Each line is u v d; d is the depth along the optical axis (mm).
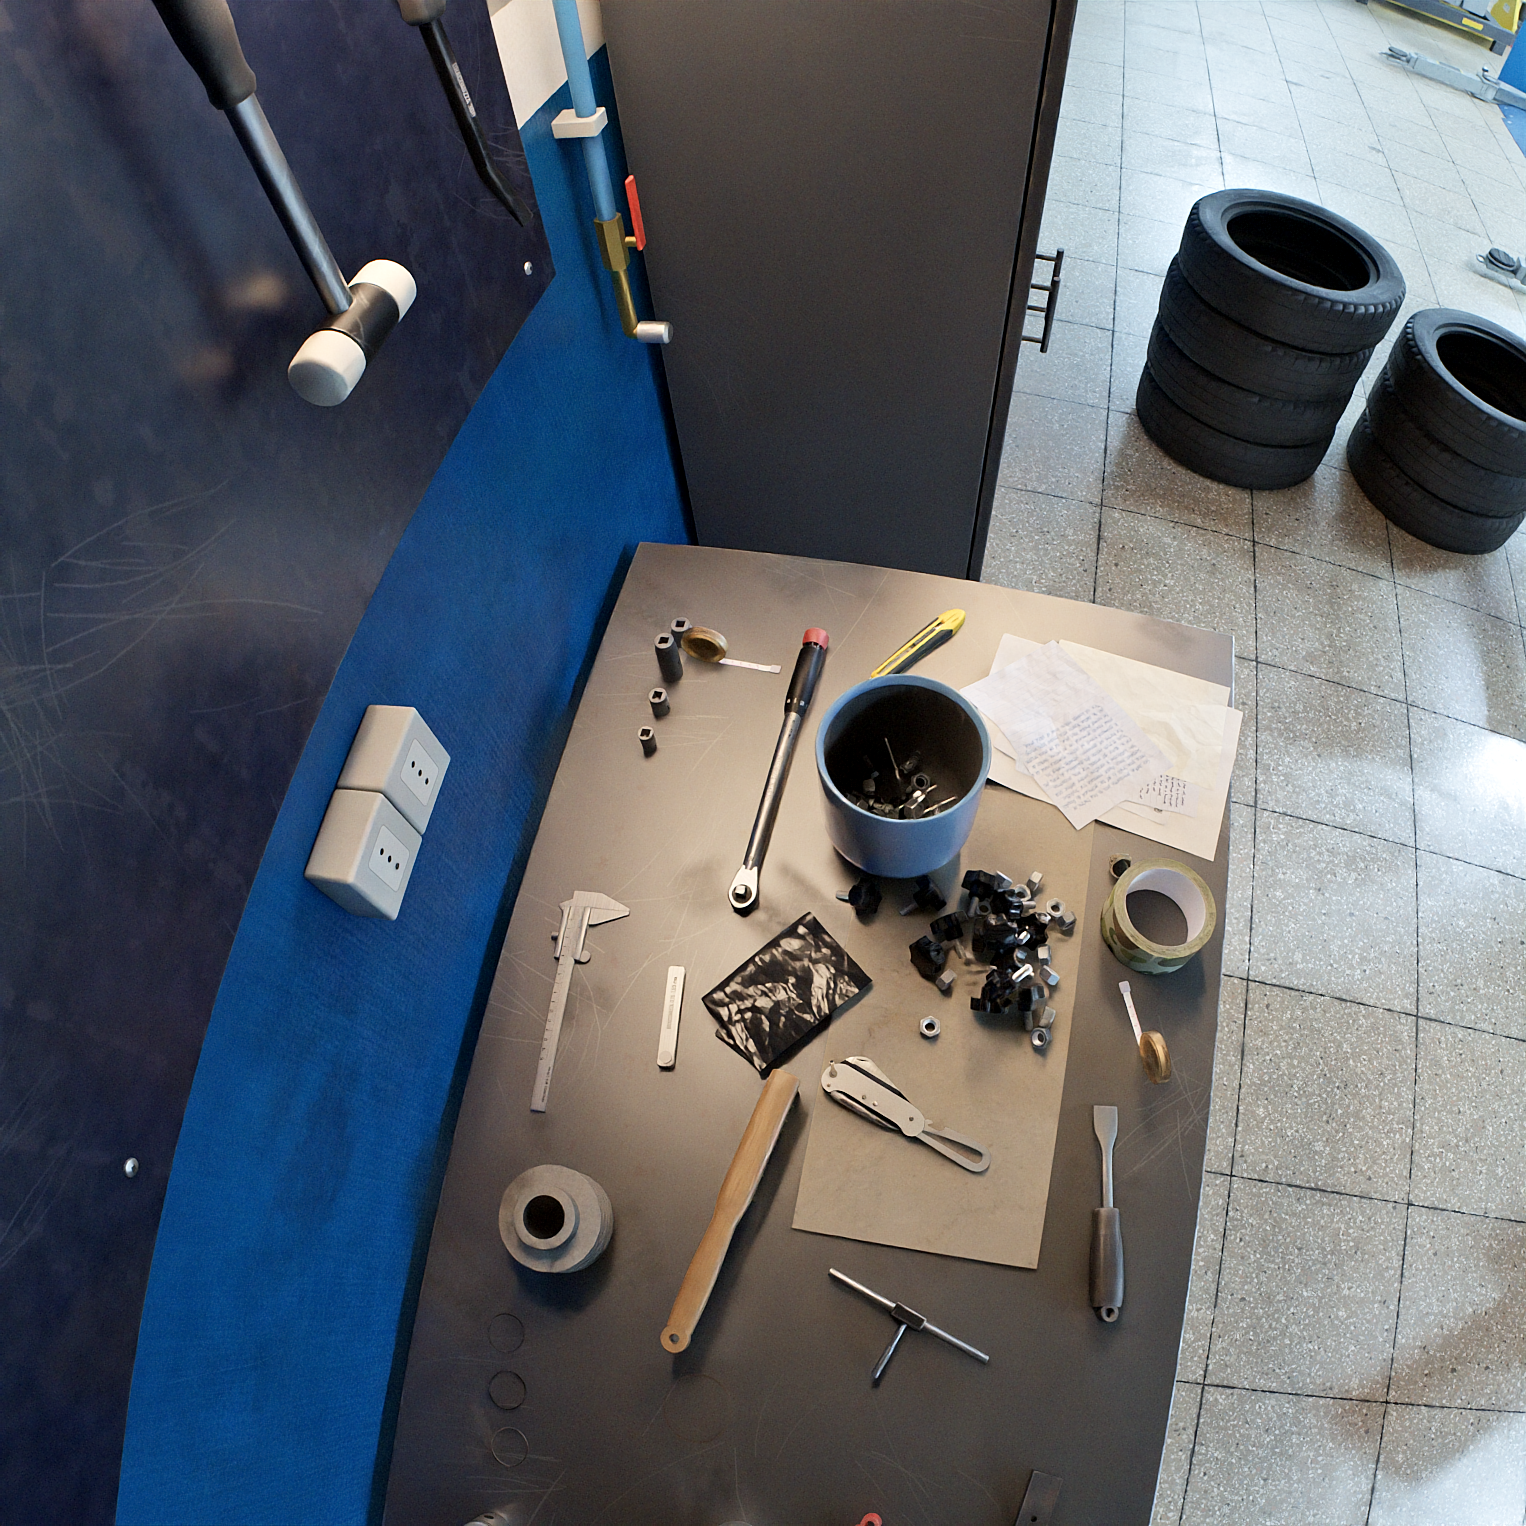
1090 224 2448
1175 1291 901
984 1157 917
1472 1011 1855
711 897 981
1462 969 1876
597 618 1071
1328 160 2685
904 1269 902
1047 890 985
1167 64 2859
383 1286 846
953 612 1048
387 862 664
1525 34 2670
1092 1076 946
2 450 264
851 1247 906
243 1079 592
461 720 810
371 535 568
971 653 1053
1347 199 2604
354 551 555
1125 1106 940
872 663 1047
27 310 243
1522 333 2452
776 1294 895
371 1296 823
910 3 526
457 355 589
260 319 385
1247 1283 1726
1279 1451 1655
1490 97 3026
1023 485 2135
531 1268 837
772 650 1050
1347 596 2091
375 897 657
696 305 899
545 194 635
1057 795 1008
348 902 664
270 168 296
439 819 813
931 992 958
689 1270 854
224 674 466
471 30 417
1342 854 1927
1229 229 1784
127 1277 466
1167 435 2109
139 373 322
